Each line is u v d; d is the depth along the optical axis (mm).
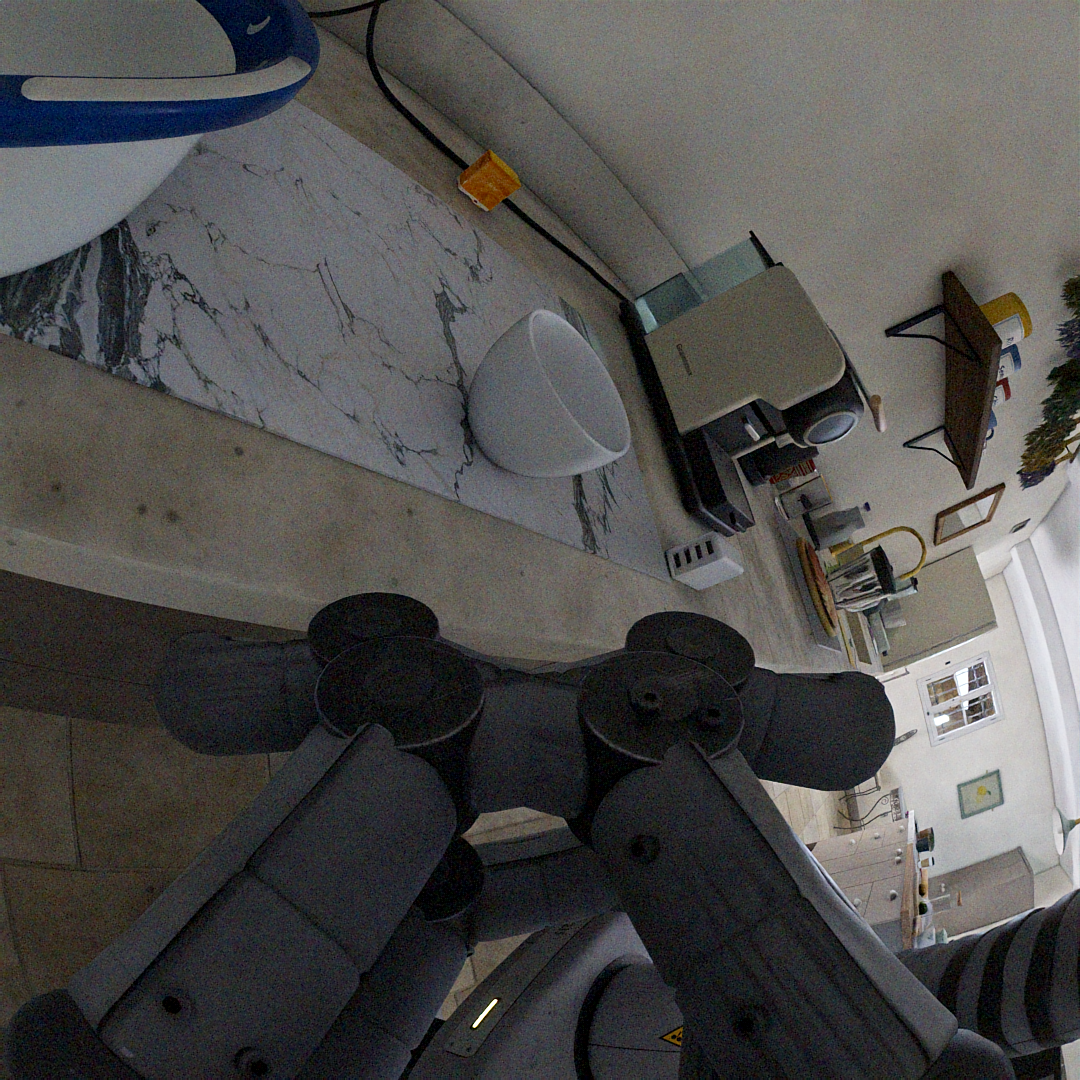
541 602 299
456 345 326
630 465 485
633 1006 327
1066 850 3147
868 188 658
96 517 127
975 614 2989
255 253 212
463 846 74
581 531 362
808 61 459
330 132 300
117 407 142
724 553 446
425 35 402
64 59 103
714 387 573
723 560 445
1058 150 474
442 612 236
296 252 236
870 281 862
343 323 248
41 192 75
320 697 50
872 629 3153
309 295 234
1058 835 1992
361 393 242
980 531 2820
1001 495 2131
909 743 5105
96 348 137
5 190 64
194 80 79
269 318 209
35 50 86
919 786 4879
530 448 273
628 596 387
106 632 290
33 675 363
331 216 269
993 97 429
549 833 86
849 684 59
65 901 505
